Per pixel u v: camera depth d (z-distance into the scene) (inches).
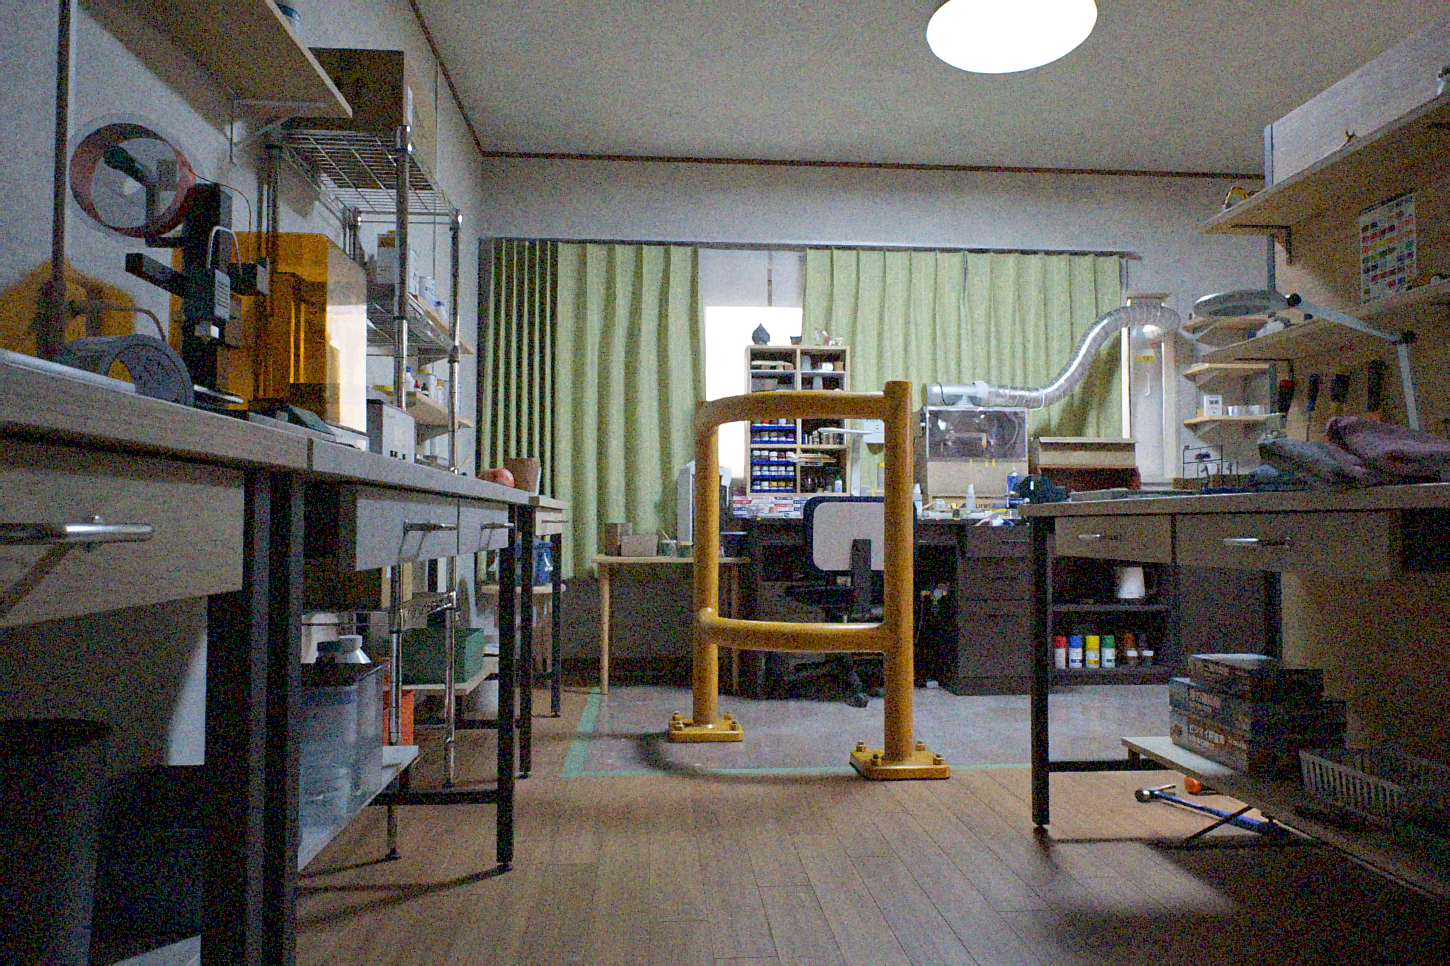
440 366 149.07
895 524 108.73
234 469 25.20
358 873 76.44
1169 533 64.19
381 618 117.18
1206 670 81.89
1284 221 87.32
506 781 77.03
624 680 170.53
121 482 19.83
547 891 72.75
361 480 35.47
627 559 155.79
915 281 186.63
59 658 53.53
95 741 34.69
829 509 146.64
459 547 54.61
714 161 186.48
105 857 41.83
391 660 80.03
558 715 138.00
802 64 148.52
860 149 182.22
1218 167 191.16
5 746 38.01
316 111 77.44
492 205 183.44
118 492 19.72
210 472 23.82
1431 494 41.79
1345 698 81.35
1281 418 64.67
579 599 182.02
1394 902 70.87
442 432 134.99
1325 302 83.98
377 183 94.53
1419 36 73.78
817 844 83.50
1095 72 151.02
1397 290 69.62
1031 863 78.90
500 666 77.32
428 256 140.82
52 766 33.15
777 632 108.11
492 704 142.50
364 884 74.11
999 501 168.86
